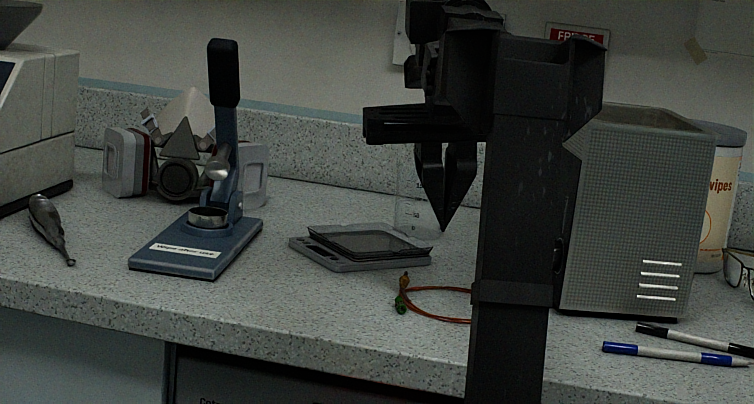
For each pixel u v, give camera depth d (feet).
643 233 3.415
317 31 4.943
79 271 3.391
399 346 3.058
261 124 4.997
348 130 4.908
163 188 4.314
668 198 3.393
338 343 3.051
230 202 3.959
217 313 3.161
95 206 4.183
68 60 4.173
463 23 2.641
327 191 4.864
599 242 3.414
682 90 4.623
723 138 4.022
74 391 3.393
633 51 4.639
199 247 3.647
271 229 4.134
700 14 4.533
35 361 3.405
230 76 3.754
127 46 5.171
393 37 4.869
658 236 3.421
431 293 3.568
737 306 3.776
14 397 3.453
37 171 4.071
